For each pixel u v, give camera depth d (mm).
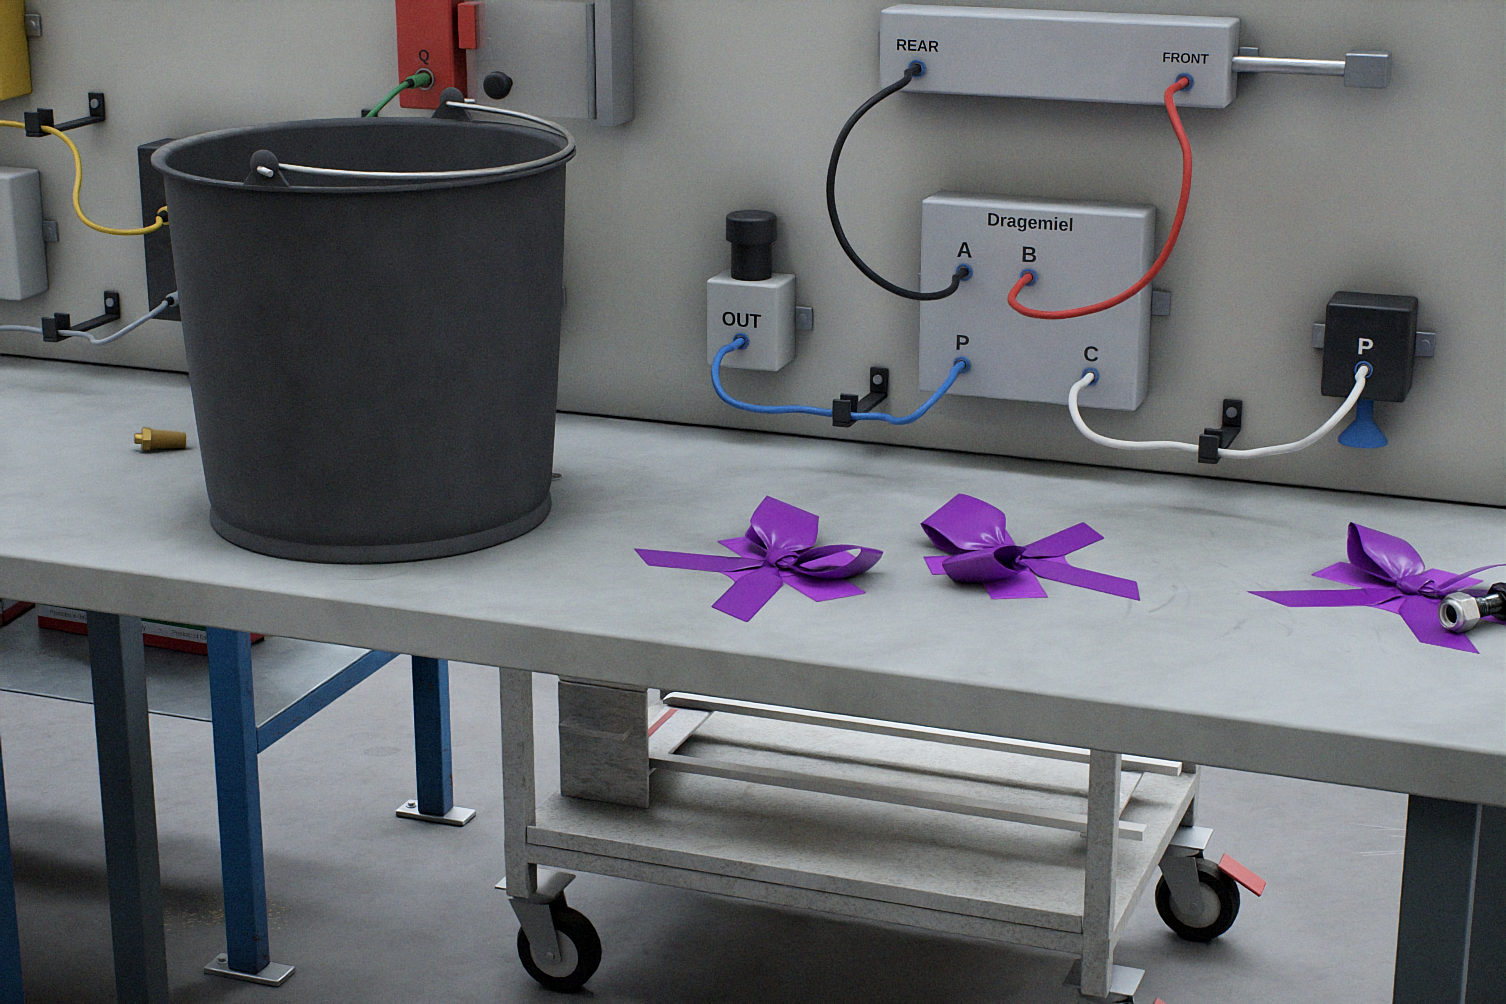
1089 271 1925
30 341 2336
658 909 3178
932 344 1984
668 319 2107
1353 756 1508
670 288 2098
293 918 3156
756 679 1633
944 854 2861
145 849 2730
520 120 2104
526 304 1792
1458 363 1893
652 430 2116
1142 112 1923
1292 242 1911
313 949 3078
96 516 1897
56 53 2242
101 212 2271
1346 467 1943
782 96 2019
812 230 2041
